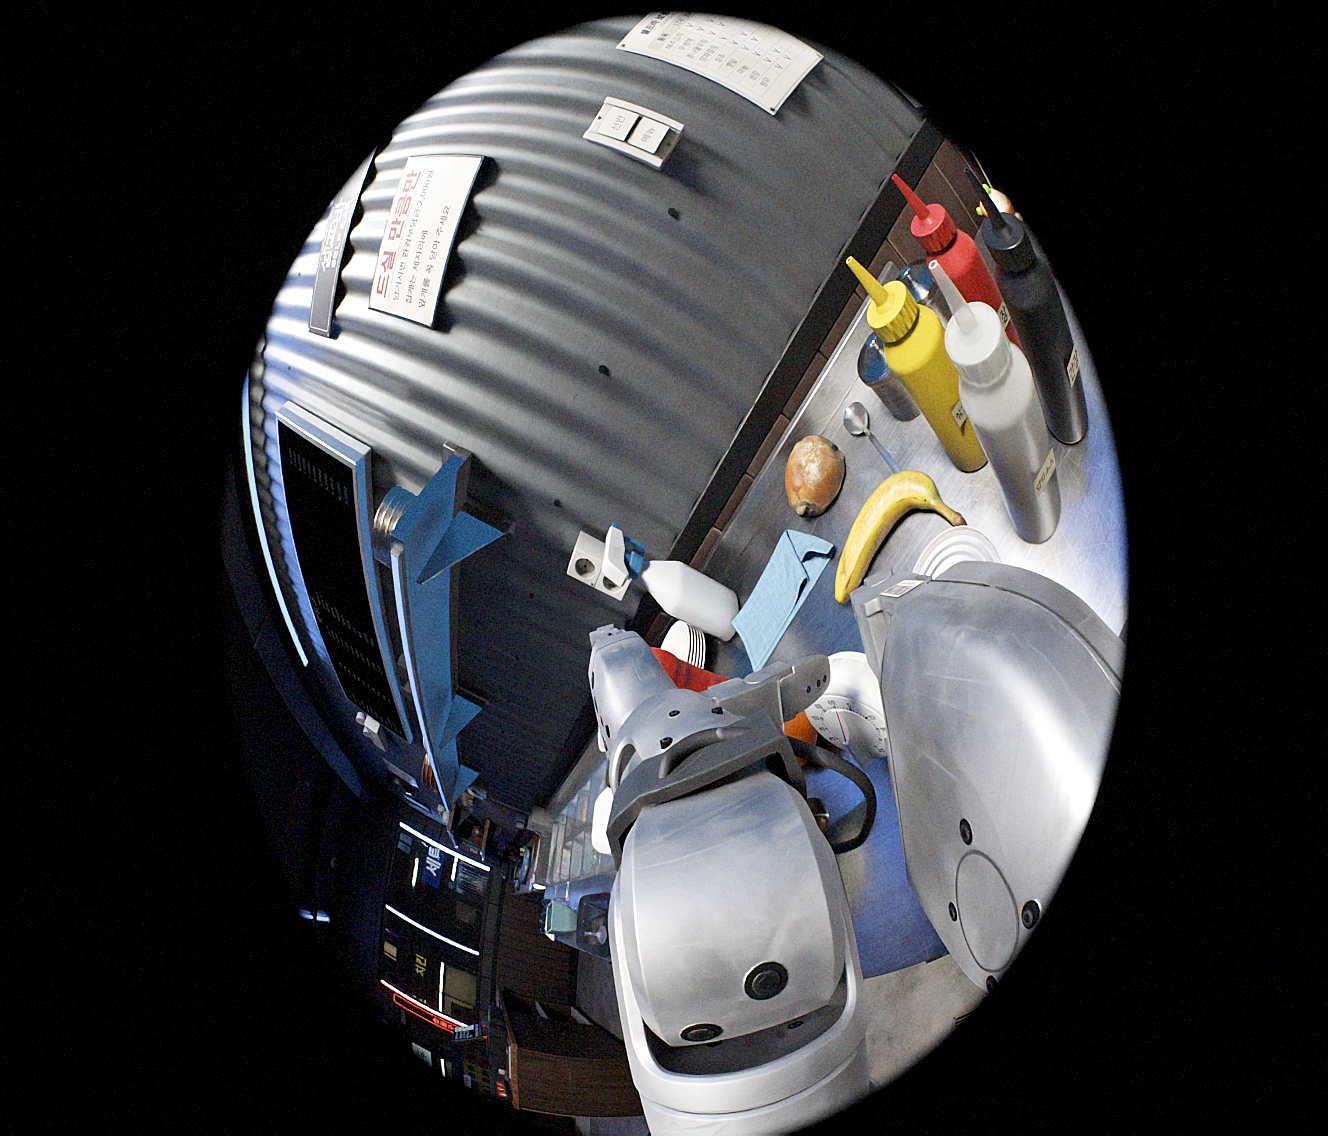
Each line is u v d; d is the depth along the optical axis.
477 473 0.595
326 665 1.116
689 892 0.052
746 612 0.555
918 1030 0.305
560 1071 0.835
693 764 0.089
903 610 0.065
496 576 0.724
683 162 0.302
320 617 0.771
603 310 0.432
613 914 0.059
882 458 0.368
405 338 0.411
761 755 0.084
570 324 0.452
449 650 0.843
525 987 2.155
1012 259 0.070
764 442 0.546
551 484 0.606
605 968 2.108
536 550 0.697
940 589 0.059
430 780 1.155
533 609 0.796
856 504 0.397
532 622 0.804
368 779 2.447
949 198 0.229
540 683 0.957
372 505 0.596
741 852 0.057
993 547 0.137
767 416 0.520
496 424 0.526
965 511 0.240
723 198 0.337
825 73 0.154
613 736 0.154
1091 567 0.094
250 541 0.559
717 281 0.416
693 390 0.518
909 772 0.060
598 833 0.642
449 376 0.479
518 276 0.391
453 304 0.397
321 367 0.388
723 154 0.298
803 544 0.456
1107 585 0.074
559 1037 1.205
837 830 0.274
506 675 0.965
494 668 0.951
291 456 0.422
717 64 0.181
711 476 0.592
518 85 0.179
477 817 2.158
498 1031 0.968
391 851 2.204
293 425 0.381
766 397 0.502
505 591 0.769
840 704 0.240
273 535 0.625
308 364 0.365
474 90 0.153
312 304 0.273
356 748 1.855
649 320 0.445
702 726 0.107
